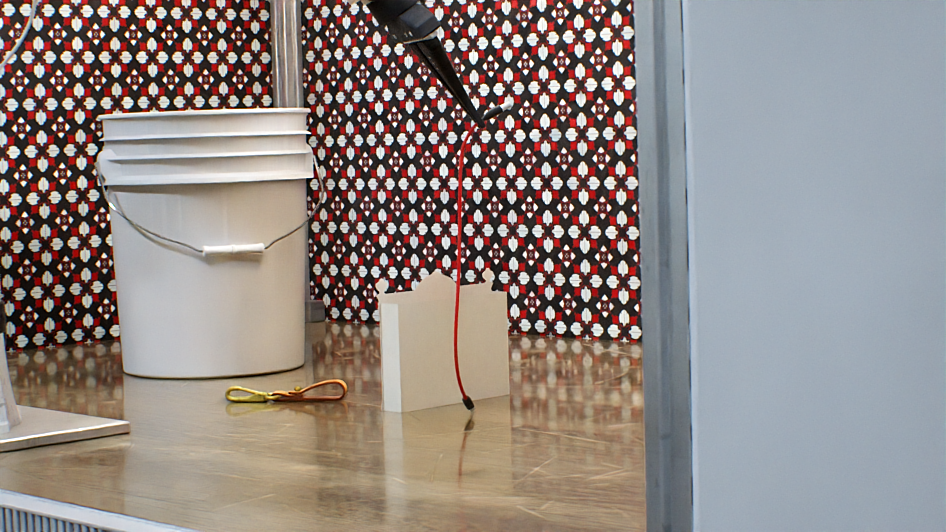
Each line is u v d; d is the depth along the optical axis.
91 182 3.164
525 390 2.431
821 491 1.337
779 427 1.297
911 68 1.408
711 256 1.237
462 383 2.338
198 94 3.319
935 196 1.437
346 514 1.661
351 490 1.774
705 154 1.229
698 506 1.236
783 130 1.291
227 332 2.636
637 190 2.924
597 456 1.922
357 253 3.370
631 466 1.858
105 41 3.175
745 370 1.267
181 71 3.291
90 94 3.157
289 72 3.414
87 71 3.151
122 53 3.201
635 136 2.919
